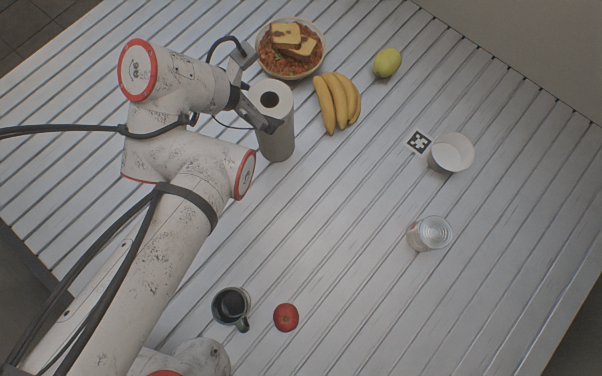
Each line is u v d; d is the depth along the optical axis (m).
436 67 0.973
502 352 0.752
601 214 0.845
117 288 0.247
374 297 0.780
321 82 0.838
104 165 0.861
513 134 0.903
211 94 0.475
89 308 0.267
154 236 0.324
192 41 0.970
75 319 0.261
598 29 0.745
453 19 0.973
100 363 0.251
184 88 0.431
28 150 0.868
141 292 0.291
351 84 0.857
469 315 0.773
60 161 0.861
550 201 0.853
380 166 0.872
